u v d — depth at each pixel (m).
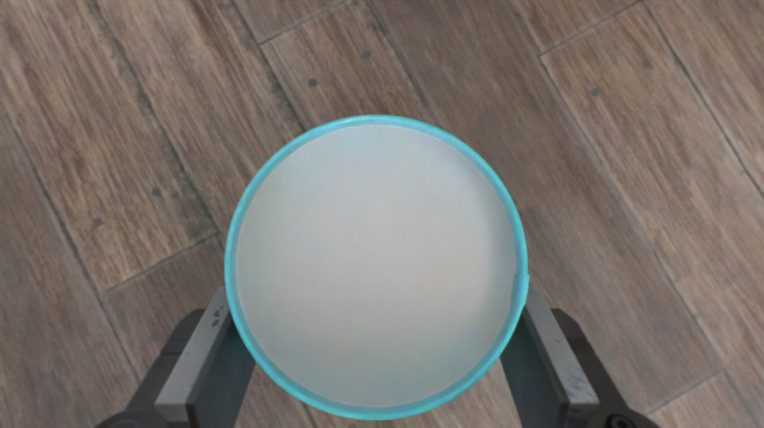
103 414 0.197
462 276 0.099
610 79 0.215
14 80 0.208
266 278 0.098
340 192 0.100
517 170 0.210
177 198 0.205
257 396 0.199
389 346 0.097
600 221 0.209
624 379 0.203
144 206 0.205
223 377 0.093
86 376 0.198
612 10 0.218
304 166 0.100
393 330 0.097
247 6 0.214
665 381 0.203
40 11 0.212
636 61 0.216
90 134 0.207
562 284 0.206
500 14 0.217
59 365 0.198
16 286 0.201
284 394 0.199
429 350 0.097
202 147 0.208
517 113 0.212
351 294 0.098
